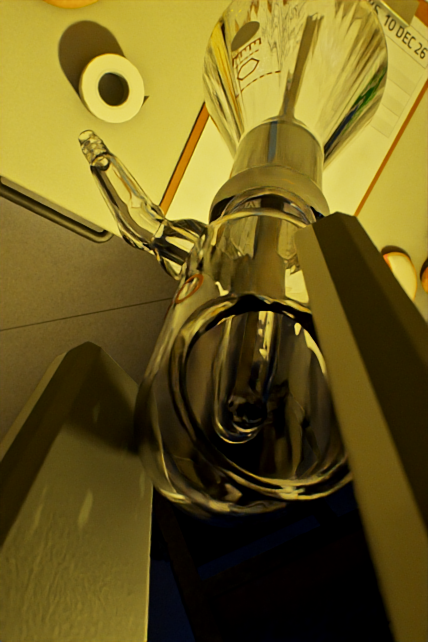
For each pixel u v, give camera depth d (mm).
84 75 377
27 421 66
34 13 369
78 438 66
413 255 615
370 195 552
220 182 476
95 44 392
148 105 426
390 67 491
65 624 51
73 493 60
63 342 1451
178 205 470
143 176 450
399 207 575
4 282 1315
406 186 566
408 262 597
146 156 444
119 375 82
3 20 364
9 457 59
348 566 1309
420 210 588
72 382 71
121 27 394
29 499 54
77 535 58
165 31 407
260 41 168
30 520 53
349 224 62
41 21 373
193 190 469
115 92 412
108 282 1424
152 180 455
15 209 1249
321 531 1239
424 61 502
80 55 392
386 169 546
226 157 467
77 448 64
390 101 507
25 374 1449
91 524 61
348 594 1372
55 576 52
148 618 2145
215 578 1171
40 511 54
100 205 447
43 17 372
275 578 1206
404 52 489
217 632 1056
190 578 1178
